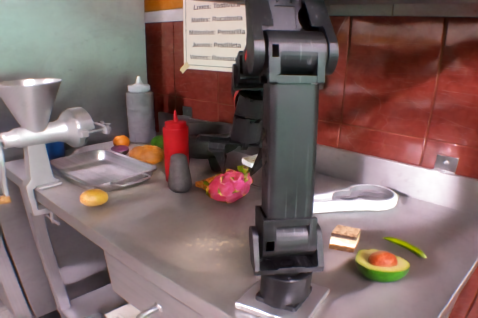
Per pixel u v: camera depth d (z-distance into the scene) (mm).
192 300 507
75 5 1051
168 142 852
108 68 1200
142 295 622
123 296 685
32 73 1032
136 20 1210
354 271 557
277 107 399
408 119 800
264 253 440
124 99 1280
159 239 644
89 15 1092
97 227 677
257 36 379
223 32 1063
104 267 1430
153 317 625
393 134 834
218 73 1132
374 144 872
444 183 770
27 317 1244
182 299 525
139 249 610
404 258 590
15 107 746
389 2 714
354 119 886
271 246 456
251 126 686
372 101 842
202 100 1214
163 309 585
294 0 427
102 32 1142
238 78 633
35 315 1263
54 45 1050
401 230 682
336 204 746
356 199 761
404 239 650
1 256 1122
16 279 1179
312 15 404
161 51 1273
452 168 764
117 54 1205
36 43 1011
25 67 1012
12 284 1172
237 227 693
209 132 1064
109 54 1185
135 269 598
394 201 762
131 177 854
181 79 1248
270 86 396
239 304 467
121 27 1182
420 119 782
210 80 1160
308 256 473
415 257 592
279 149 411
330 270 560
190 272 552
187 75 1222
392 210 766
